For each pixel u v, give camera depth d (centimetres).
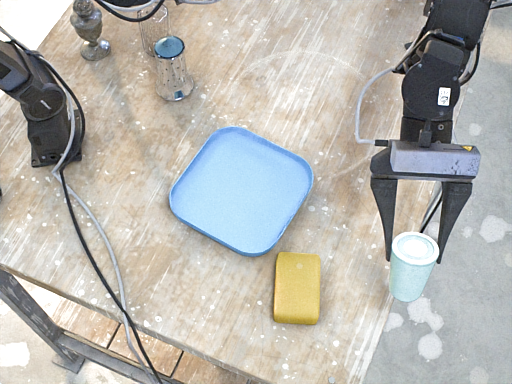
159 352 150.4
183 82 98.4
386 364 171.5
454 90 60.1
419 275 73.3
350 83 101.8
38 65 84.8
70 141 88.7
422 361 171.7
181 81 97.8
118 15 75.7
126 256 90.8
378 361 171.8
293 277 85.8
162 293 88.8
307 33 105.7
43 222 92.9
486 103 202.9
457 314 176.5
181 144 97.6
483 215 187.8
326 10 107.7
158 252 91.0
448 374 170.3
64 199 94.2
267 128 98.6
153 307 88.0
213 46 104.7
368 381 169.9
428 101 61.1
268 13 107.4
